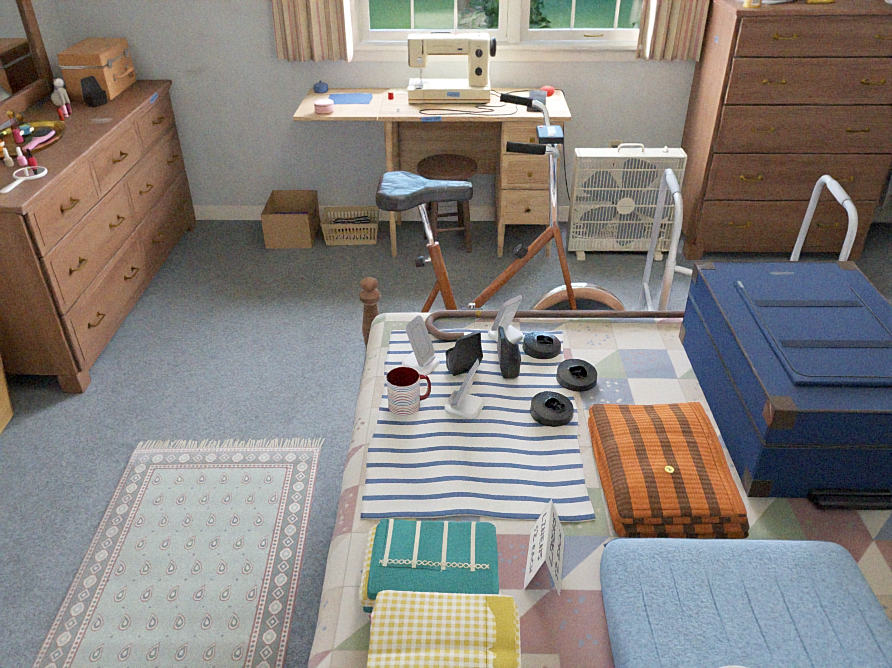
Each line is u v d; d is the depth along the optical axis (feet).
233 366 10.154
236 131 13.084
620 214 12.330
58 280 8.956
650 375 6.498
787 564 4.342
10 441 8.929
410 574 4.525
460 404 6.101
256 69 12.469
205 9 11.954
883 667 3.805
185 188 13.085
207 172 13.533
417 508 5.231
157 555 7.457
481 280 12.052
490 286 8.717
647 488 5.005
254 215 13.953
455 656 3.823
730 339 5.646
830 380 5.026
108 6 11.966
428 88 11.610
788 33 10.434
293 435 8.976
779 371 5.179
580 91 12.536
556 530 4.830
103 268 10.141
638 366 6.608
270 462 8.552
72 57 11.042
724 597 4.165
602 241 12.531
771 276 6.284
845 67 10.673
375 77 12.492
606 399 6.229
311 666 4.325
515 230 13.558
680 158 11.686
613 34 12.157
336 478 8.370
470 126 12.771
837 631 3.982
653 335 7.021
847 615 4.063
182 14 12.006
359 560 4.870
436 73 12.429
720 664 3.823
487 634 3.931
